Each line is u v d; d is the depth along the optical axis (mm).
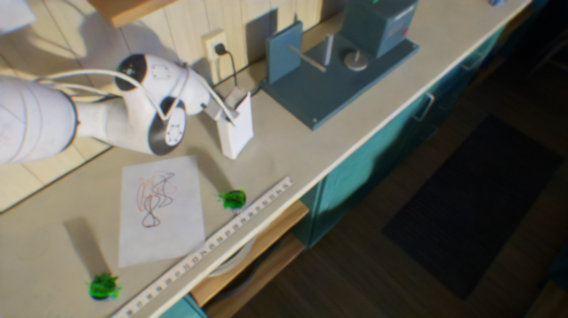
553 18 2622
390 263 1785
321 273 1750
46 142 443
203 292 1223
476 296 1706
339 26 1391
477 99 2427
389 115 1143
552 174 2097
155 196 962
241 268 1271
